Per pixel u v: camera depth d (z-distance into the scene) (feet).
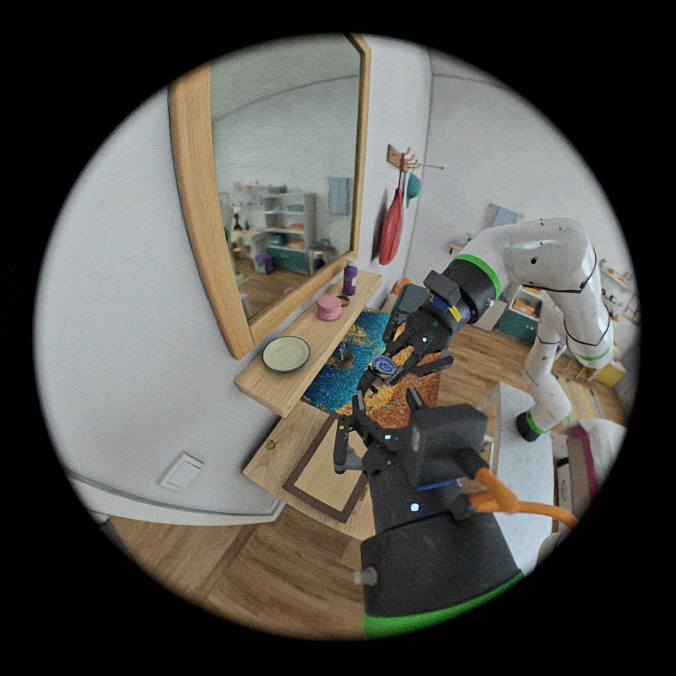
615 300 3.619
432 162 5.521
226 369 1.115
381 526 0.327
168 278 0.630
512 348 6.859
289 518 2.973
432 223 7.075
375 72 1.054
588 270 0.420
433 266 8.186
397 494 0.358
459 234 6.800
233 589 1.664
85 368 0.374
